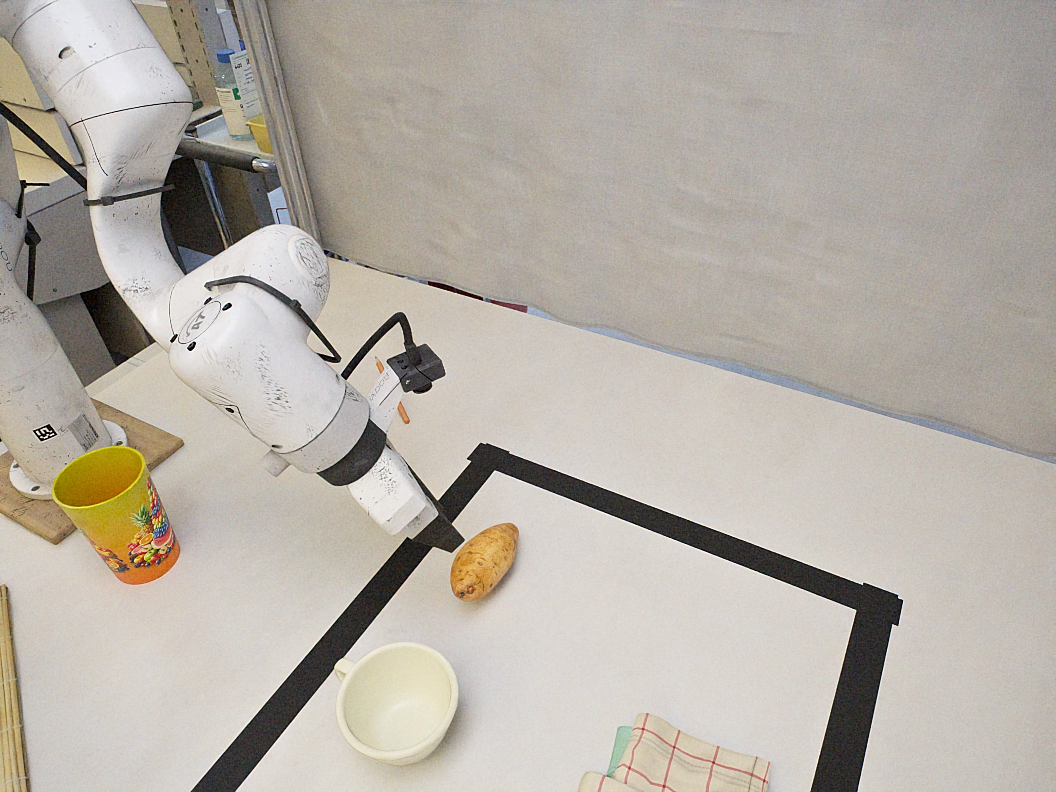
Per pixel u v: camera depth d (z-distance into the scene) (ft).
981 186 2.348
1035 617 2.256
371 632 2.286
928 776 1.915
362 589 2.407
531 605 2.343
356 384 3.223
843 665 2.155
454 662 2.201
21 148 4.867
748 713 2.056
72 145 4.620
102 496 2.426
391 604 2.361
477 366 3.295
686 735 1.981
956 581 2.363
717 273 3.006
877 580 2.375
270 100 3.481
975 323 2.623
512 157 3.173
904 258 2.603
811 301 2.897
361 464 1.863
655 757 1.912
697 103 2.636
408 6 2.989
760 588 2.365
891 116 2.373
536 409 3.061
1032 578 2.363
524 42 2.843
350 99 3.379
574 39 2.700
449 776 1.951
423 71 3.137
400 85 3.221
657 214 2.976
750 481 2.718
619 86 2.758
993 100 2.200
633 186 2.975
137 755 2.018
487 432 2.963
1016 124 2.209
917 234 2.533
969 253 2.487
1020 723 2.012
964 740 1.982
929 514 2.575
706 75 2.565
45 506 2.680
